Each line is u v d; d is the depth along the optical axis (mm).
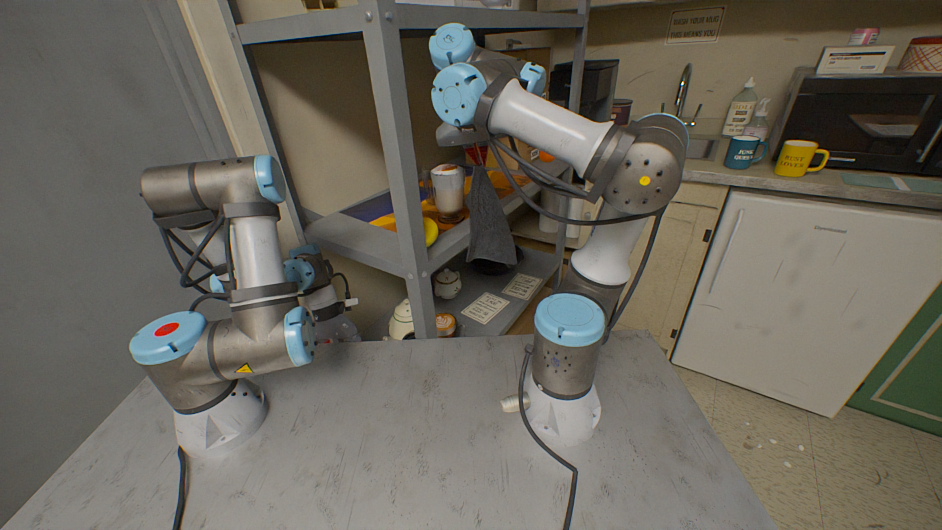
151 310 752
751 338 1372
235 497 495
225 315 881
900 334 1202
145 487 514
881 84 1011
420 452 534
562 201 1393
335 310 795
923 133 1010
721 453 507
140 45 637
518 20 759
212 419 534
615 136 354
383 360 697
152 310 753
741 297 1324
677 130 397
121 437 586
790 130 1160
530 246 1948
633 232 478
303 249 751
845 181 1059
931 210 1007
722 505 452
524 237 1956
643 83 1699
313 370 686
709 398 1500
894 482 1189
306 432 574
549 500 468
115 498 503
